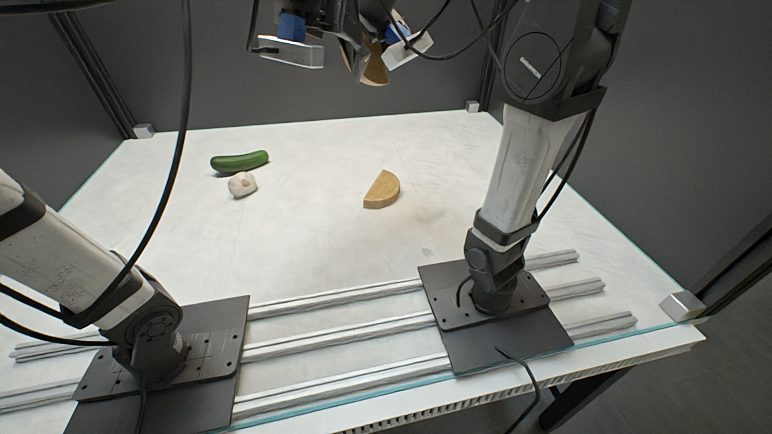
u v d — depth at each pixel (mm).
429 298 515
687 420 1044
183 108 251
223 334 461
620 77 651
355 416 417
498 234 394
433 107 1185
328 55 990
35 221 248
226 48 918
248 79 984
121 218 705
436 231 690
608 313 540
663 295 570
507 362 473
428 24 415
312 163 898
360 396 433
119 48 863
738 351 1230
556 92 263
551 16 240
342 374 436
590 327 497
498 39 1042
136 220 701
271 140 1000
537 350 461
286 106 1063
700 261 549
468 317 489
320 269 603
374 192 751
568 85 263
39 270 265
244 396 413
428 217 725
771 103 436
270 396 416
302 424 409
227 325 483
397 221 713
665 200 594
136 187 796
